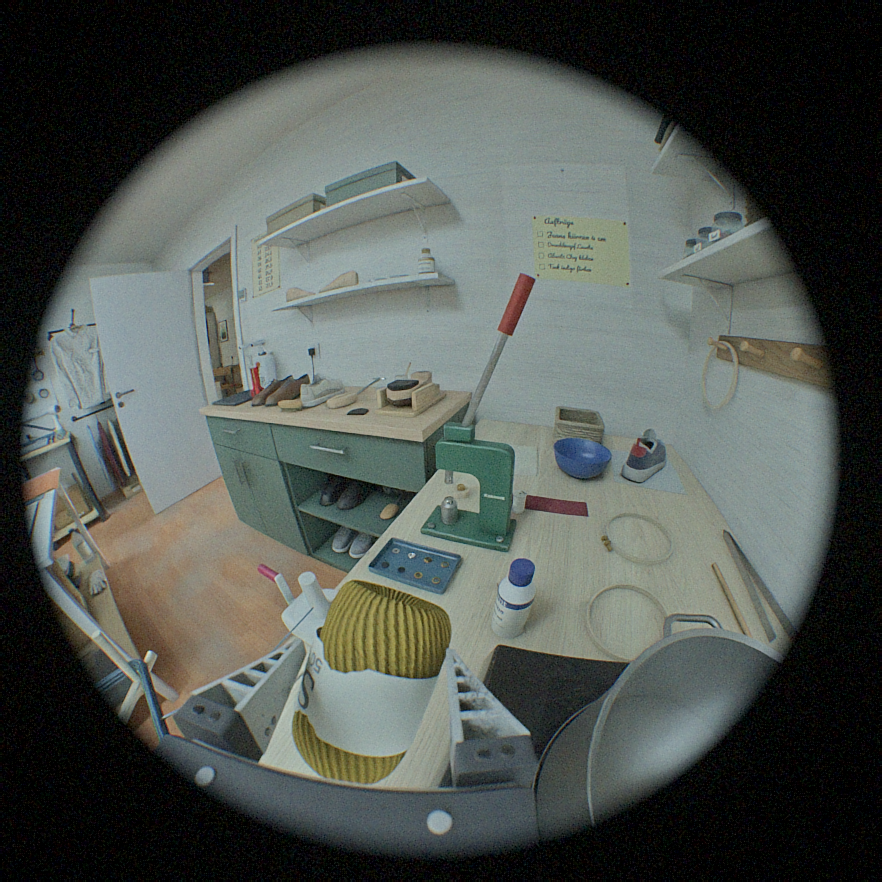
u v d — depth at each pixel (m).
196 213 1.384
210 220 1.358
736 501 0.449
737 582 0.317
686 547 0.435
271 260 1.303
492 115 0.638
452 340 1.136
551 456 0.866
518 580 0.305
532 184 0.740
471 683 0.096
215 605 1.097
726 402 0.500
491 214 0.855
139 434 1.568
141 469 1.608
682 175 0.415
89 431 1.499
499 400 1.159
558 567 0.462
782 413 0.310
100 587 0.822
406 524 0.605
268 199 1.139
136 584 1.078
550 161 0.668
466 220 0.900
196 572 1.278
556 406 1.073
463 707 0.084
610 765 0.128
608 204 0.667
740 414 0.461
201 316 1.913
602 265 0.783
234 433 1.265
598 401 0.994
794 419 0.278
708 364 0.620
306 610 0.336
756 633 0.222
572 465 0.690
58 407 1.235
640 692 0.178
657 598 0.341
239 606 1.124
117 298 1.164
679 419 0.851
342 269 1.180
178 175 0.908
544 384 1.060
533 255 0.872
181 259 1.649
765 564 0.306
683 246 0.611
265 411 1.096
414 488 0.916
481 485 0.509
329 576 1.379
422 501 0.681
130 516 1.684
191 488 2.082
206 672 0.757
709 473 0.601
